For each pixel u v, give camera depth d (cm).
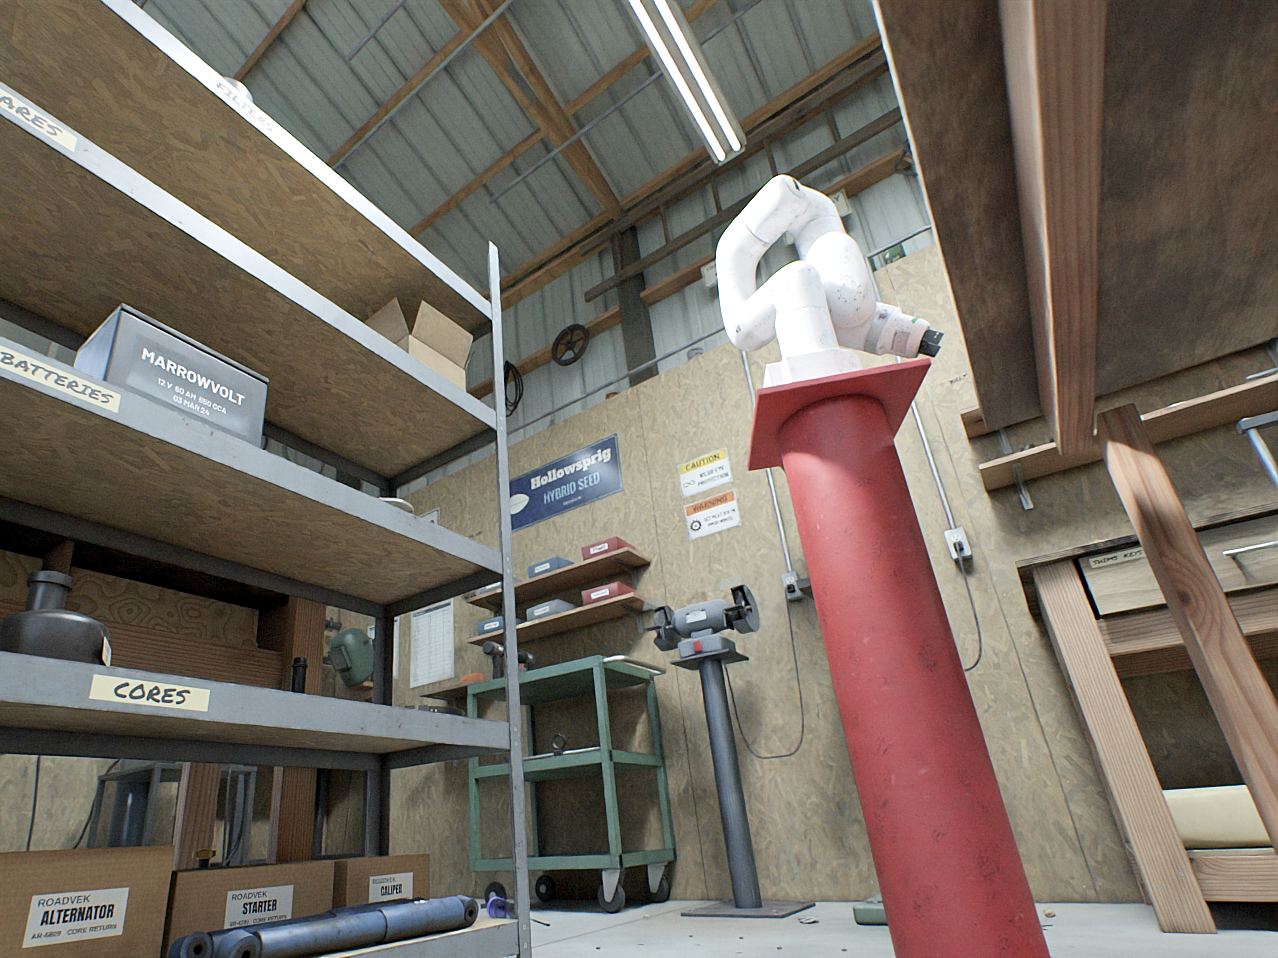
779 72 352.6
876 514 85.2
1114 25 51.8
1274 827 69.7
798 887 244.1
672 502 321.3
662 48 254.7
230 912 109.4
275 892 115.9
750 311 111.3
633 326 372.2
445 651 388.7
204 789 179.2
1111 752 159.9
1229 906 176.6
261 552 149.5
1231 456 203.3
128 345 105.0
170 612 154.2
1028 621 223.2
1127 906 186.8
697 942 169.9
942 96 56.2
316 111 399.4
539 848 309.1
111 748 123.4
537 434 390.6
